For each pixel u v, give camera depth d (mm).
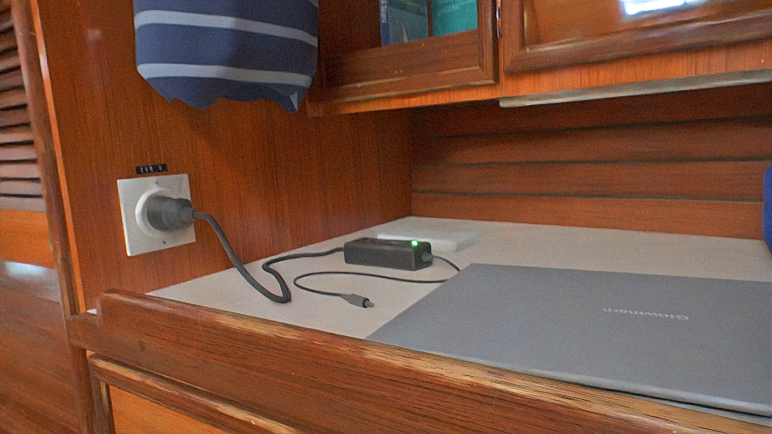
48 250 636
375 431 309
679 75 508
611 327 344
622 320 355
